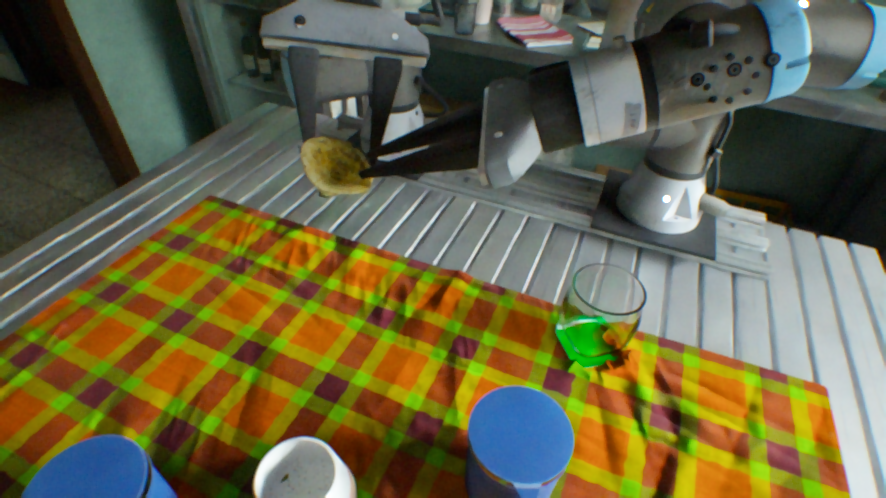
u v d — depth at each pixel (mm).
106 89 1947
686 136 631
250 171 858
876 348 593
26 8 2976
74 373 532
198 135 2453
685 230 716
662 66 297
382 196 810
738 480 463
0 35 3020
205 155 896
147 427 487
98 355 551
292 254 693
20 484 439
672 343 590
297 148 924
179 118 2317
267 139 948
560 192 804
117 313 599
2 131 2765
